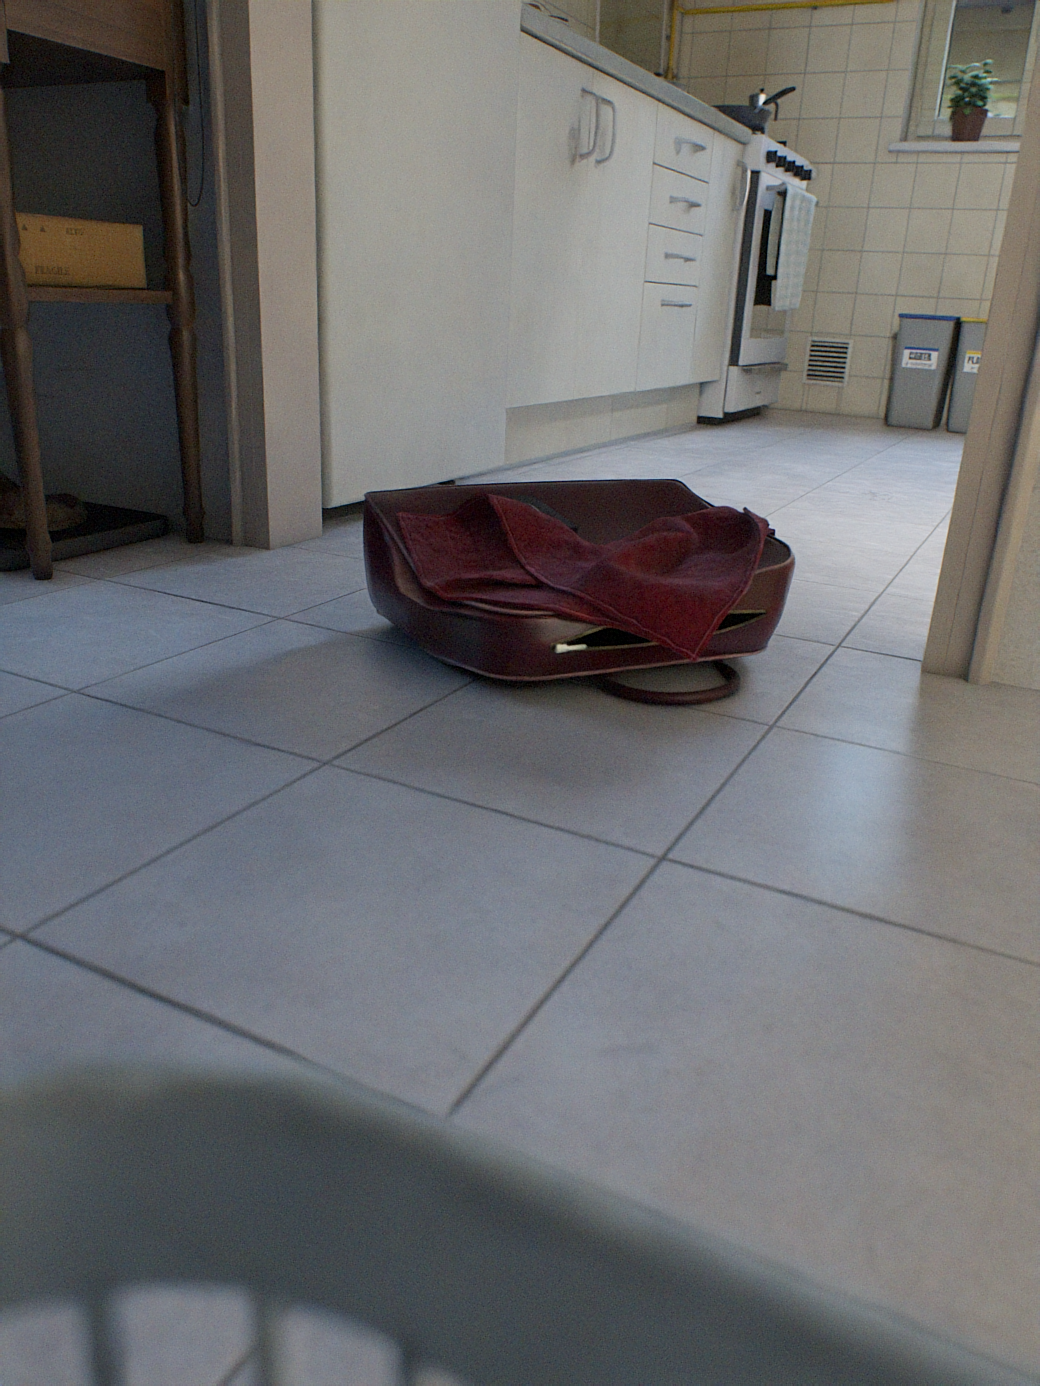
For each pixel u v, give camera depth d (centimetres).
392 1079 53.6
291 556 156.0
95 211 156.2
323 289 158.1
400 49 161.5
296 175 147.2
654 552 108.3
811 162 397.5
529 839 78.1
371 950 64.0
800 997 61.6
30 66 137.0
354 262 162.4
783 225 333.5
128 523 169.2
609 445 294.2
